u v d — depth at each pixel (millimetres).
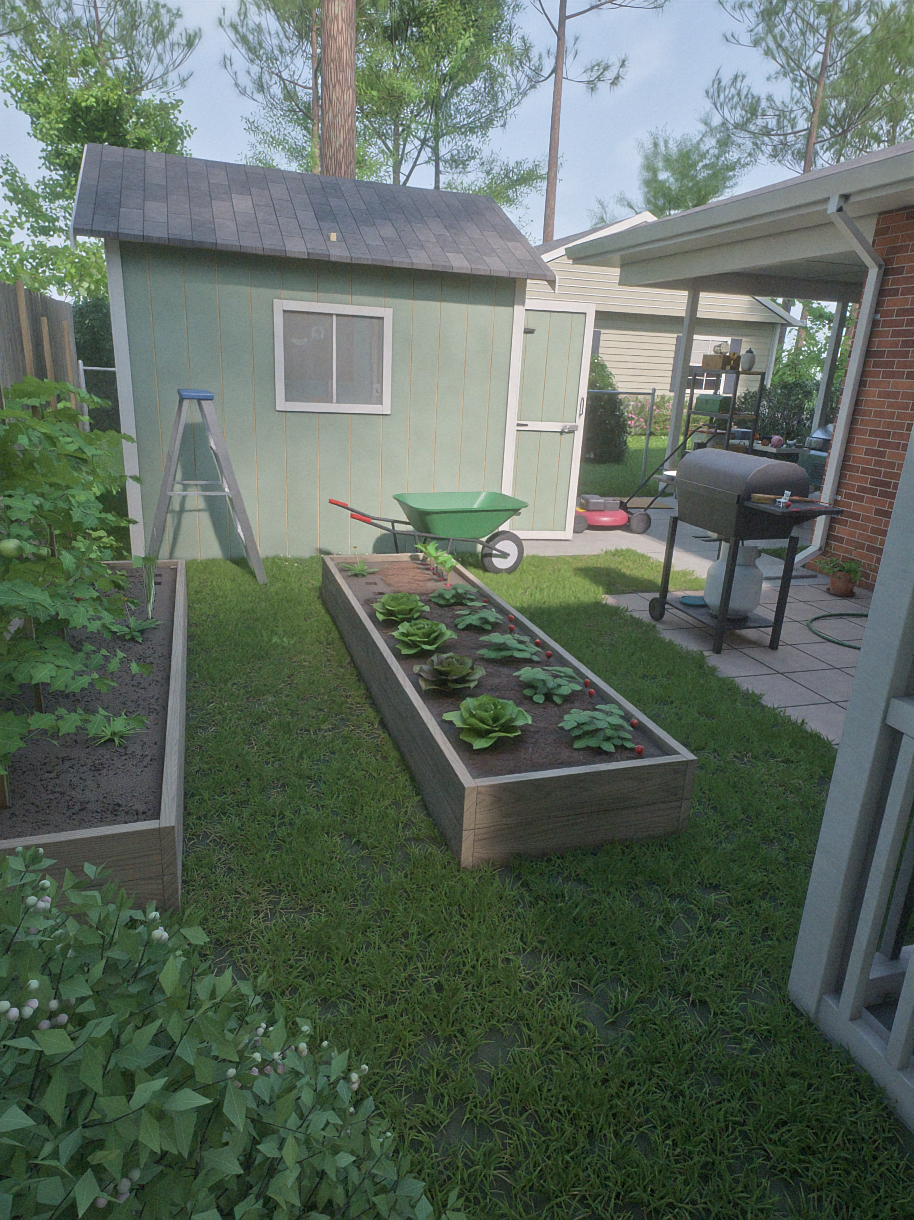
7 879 707
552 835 2432
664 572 4758
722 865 2449
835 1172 1526
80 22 30149
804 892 2349
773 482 4077
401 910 2154
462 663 3035
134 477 3079
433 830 2538
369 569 4692
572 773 2384
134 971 780
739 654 4337
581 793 2416
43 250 29493
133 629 3458
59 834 1972
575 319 6352
